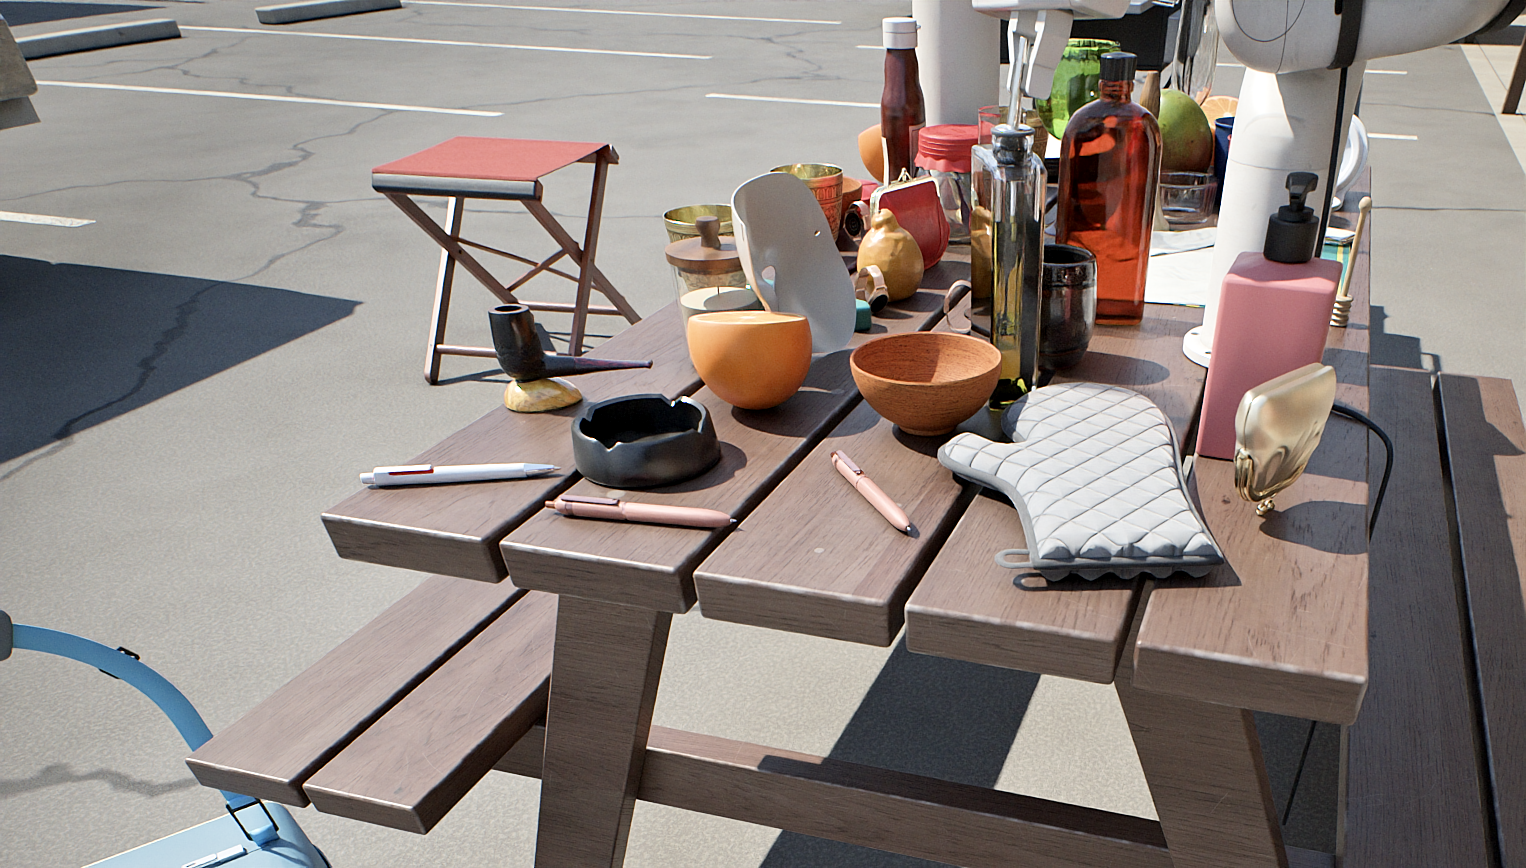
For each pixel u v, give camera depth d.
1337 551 0.680
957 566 0.659
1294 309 0.697
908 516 0.709
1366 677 0.575
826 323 0.941
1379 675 1.088
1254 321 0.711
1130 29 2.434
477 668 1.080
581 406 0.849
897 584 0.643
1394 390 1.696
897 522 0.686
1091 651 0.609
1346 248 1.236
